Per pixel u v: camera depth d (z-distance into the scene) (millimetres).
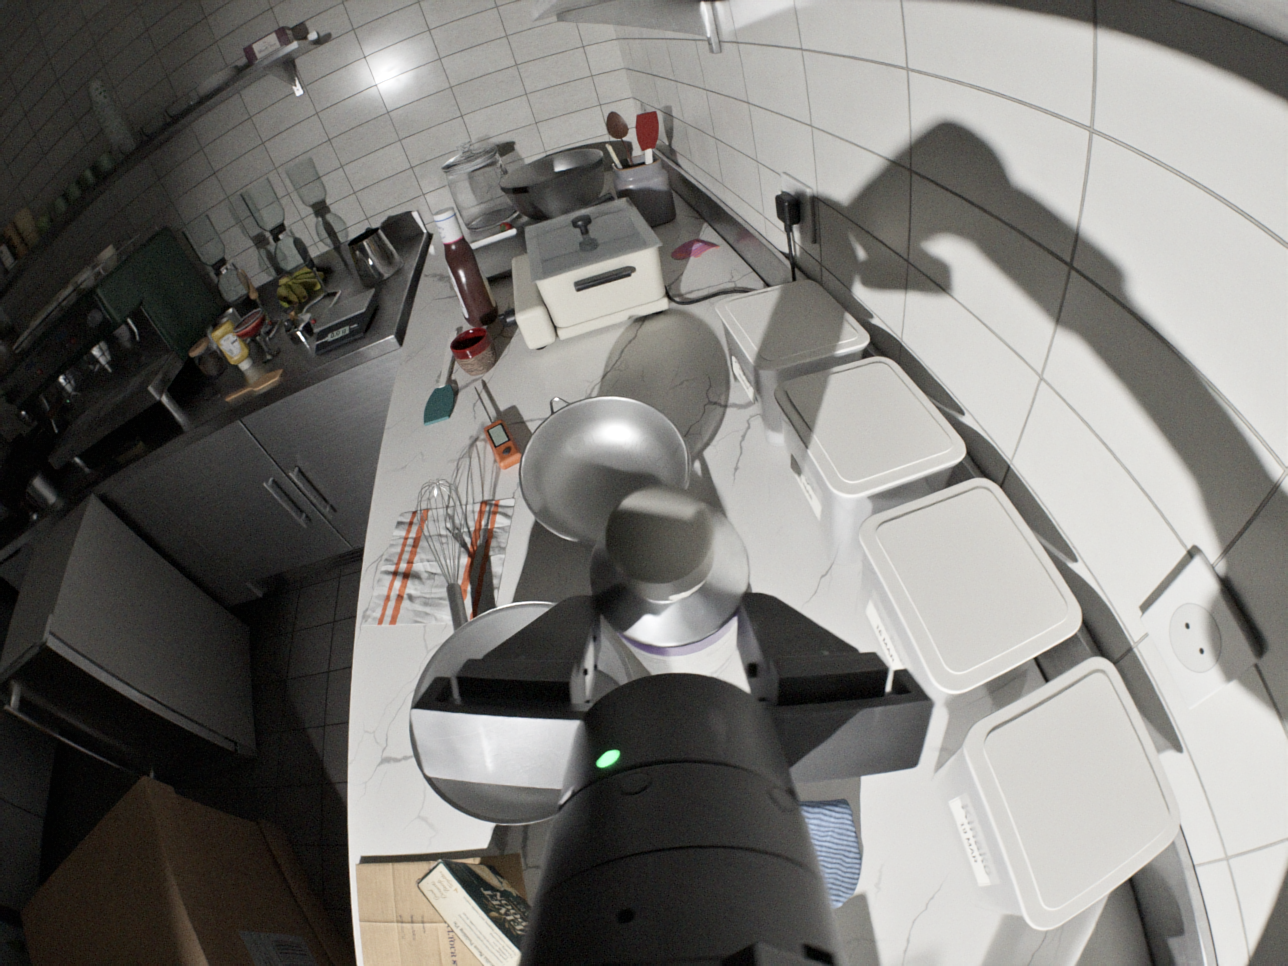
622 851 77
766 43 532
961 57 265
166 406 1246
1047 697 272
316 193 1406
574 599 229
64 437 1220
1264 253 112
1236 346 151
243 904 821
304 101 1184
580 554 615
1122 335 241
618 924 61
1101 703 252
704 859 72
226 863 907
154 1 747
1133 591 276
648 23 626
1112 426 274
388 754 496
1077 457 320
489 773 145
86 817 1305
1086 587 333
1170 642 230
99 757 1014
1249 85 72
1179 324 190
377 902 384
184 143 1133
